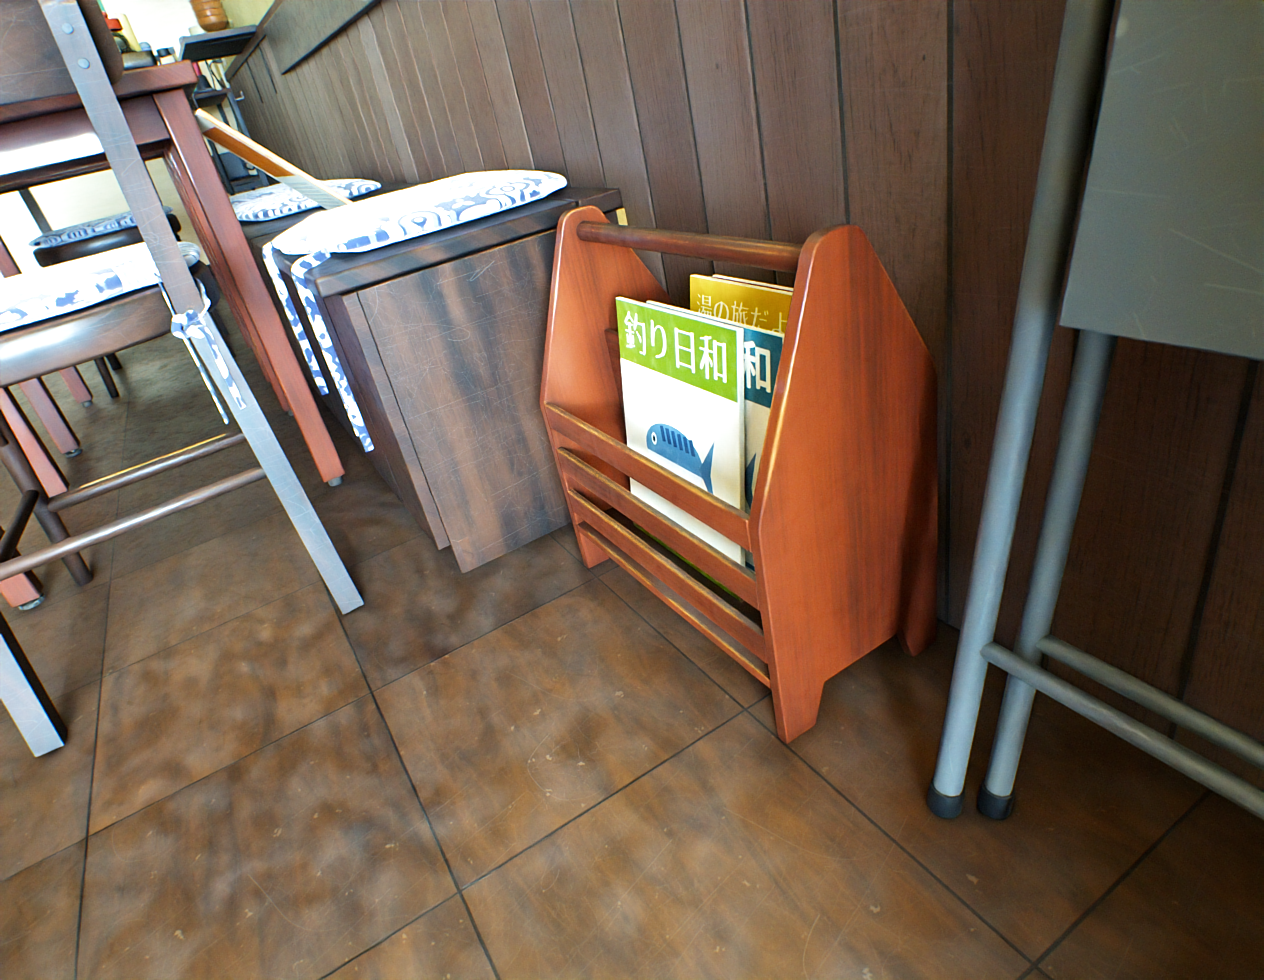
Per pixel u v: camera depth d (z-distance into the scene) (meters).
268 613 1.054
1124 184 0.351
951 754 0.568
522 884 0.616
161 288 0.862
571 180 1.080
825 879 0.570
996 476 0.480
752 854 0.600
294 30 2.034
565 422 0.842
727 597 0.775
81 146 1.049
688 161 0.831
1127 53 0.337
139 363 2.656
